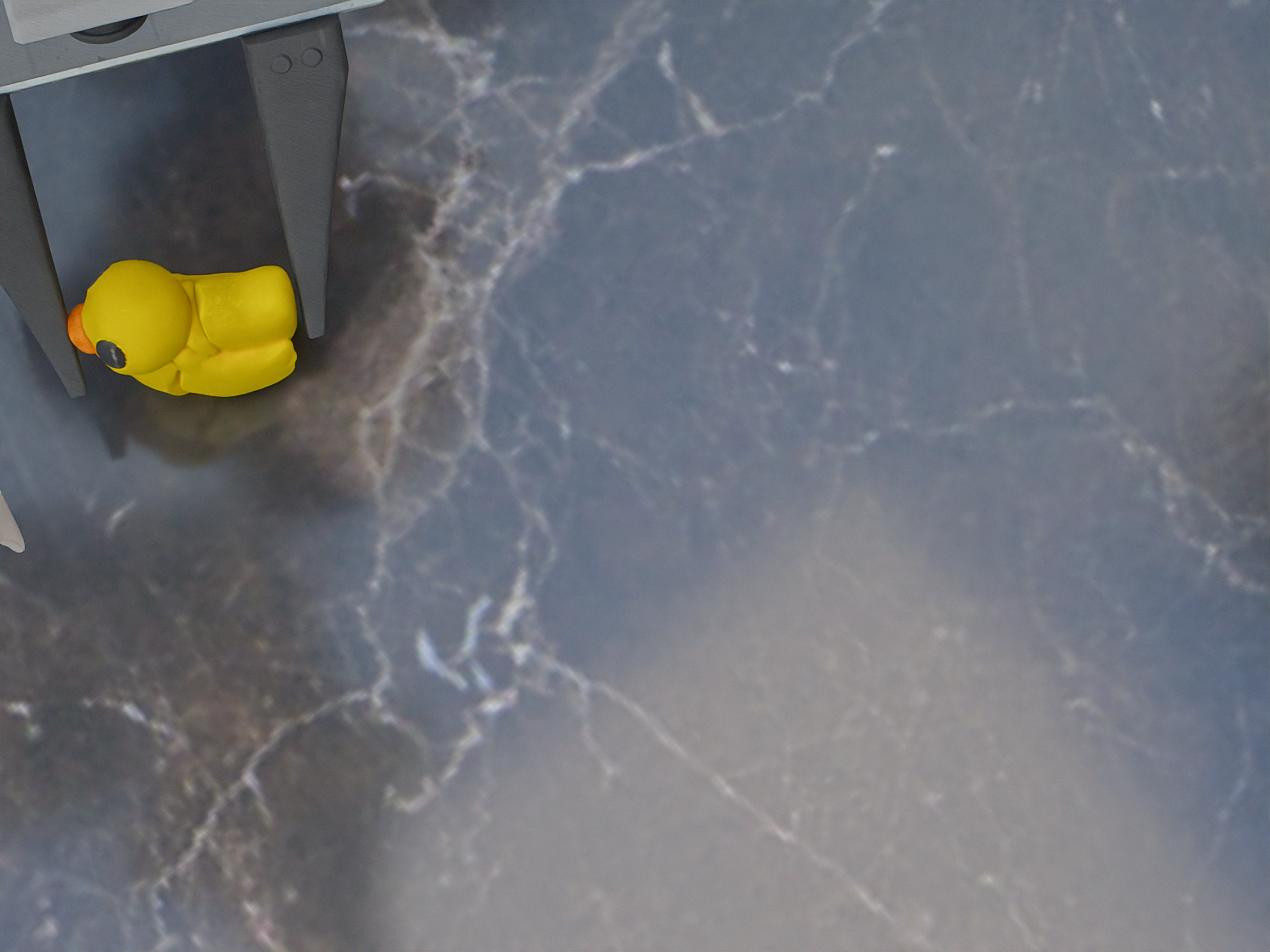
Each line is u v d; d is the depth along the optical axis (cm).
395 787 69.7
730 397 72.1
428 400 71.9
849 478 71.7
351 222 72.9
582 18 74.4
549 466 71.6
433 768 69.8
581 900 69.2
